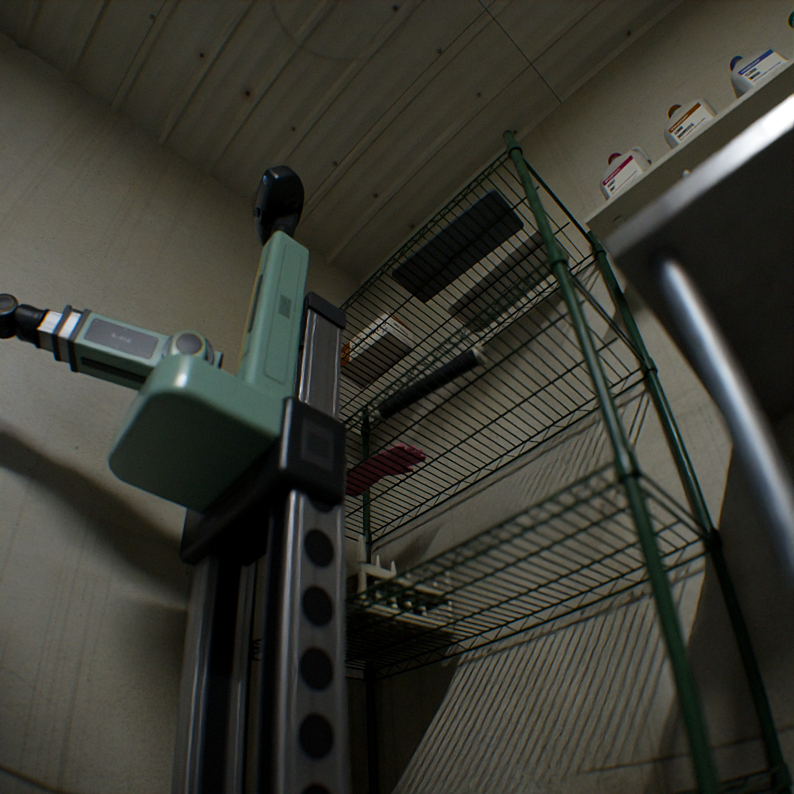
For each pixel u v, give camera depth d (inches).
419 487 66.76
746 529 36.45
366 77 73.36
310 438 37.63
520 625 48.13
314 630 31.12
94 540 44.48
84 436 48.20
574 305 34.54
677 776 32.39
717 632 34.99
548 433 55.08
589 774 37.15
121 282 59.84
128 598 44.51
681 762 32.67
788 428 36.71
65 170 59.37
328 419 40.04
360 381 72.04
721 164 22.10
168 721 41.61
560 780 38.58
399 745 52.10
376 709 56.64
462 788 44.60
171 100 71.86
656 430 45.80
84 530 44.13
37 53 62.06
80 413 48.87
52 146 59.04
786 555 15.76
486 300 63.25
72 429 47.46
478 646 49.21
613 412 29.26
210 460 37.37
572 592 45.64
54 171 57.89
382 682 57.76
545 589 47.82
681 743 33.31
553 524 50.15
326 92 74.47
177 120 73.94
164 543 50.06
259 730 27.53
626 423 48.48
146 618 44.94
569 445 52.47
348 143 81.12
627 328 50.77
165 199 71.89
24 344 46.70
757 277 26.42
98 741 36.22
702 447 41.83
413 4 65.28
